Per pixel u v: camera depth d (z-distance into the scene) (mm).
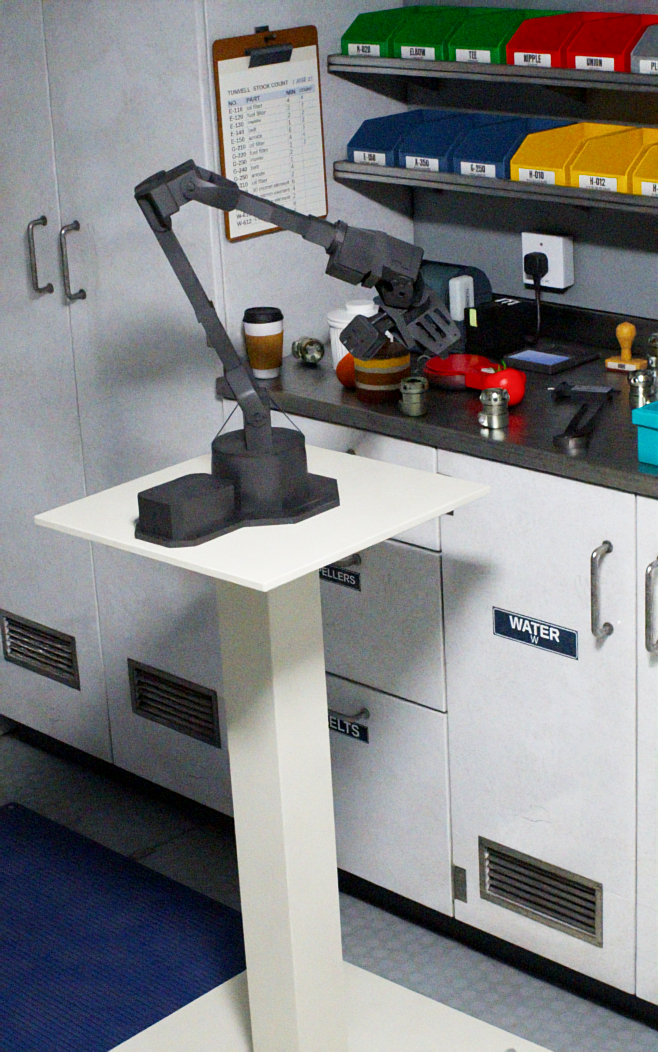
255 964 2899
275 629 2680
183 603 3541
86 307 3515
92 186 3412
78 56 3347
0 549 3922
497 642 2994
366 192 3451
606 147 3066
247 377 2596
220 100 3164
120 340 3470
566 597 2870
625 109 3147
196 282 2568
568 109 3229
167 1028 3108
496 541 2940
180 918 3449
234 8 3162
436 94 3423
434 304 2691
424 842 3234
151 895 3527
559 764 2969
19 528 3853
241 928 3406
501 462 2892
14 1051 3090
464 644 3046
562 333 3367
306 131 3305
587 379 3142
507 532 2920
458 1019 3084
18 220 3591
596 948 3015
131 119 3292
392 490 2696
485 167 3135
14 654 3996
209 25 3133
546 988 3177
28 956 3356
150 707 3713
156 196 2501
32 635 3932
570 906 3040
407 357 3082
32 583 3872
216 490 2567
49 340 3620
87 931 3424
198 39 3127
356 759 3301
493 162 3122
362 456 3097
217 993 3195
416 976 3236
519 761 3028
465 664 3056
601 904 2980
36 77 3444
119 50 3267
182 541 2532
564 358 3213
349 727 3291
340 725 3306
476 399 3073
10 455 3809
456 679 3079
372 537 2533
